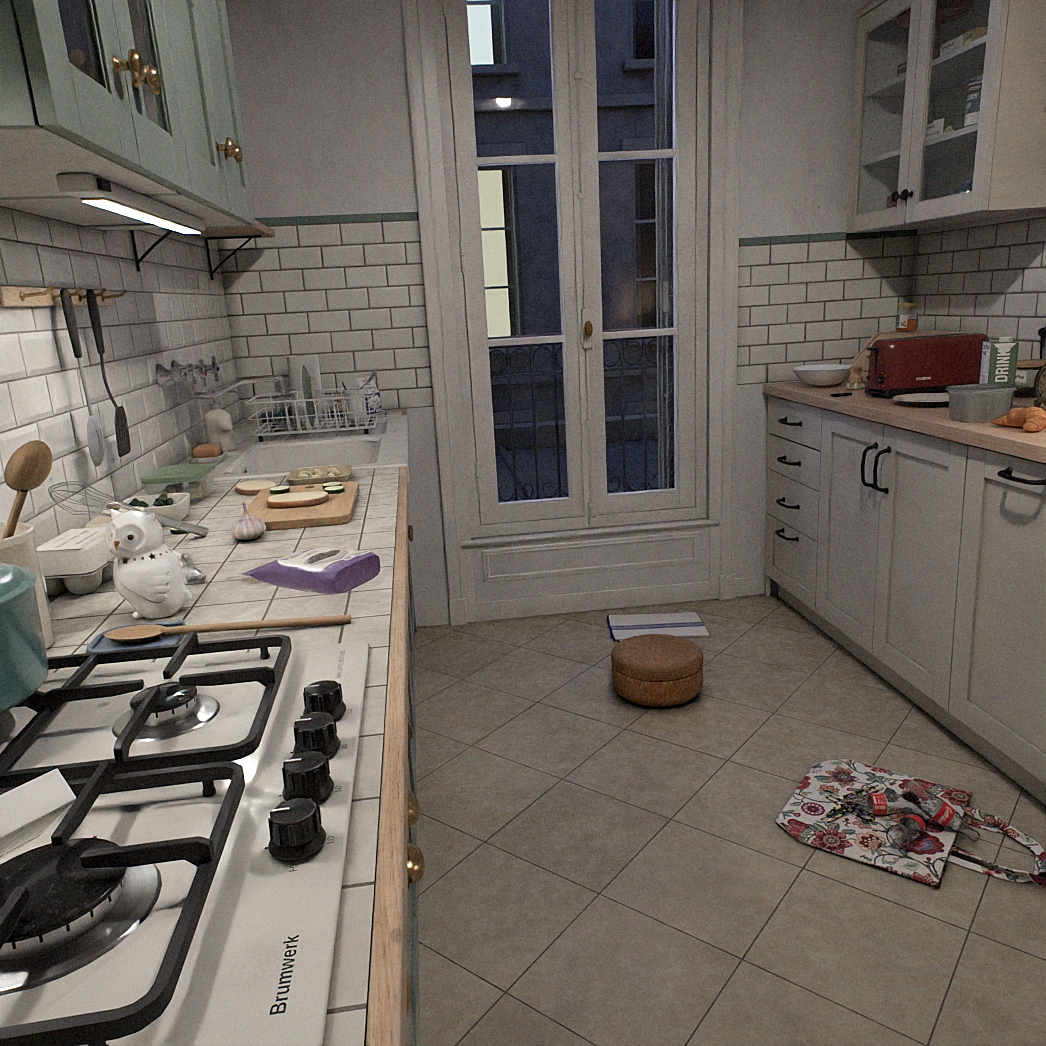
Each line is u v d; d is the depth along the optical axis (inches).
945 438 90.32
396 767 29.80
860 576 112.42
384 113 120.70
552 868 79.23
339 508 65.42
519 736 102.99
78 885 22.76
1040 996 63.42
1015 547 82.87
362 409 115.37
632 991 65.19
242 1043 18.87
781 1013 62.70
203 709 34.26
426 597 138.60
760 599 143.09
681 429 138.31
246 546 58.99
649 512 141.03
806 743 98.12
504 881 77.87
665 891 75.50
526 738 102.43
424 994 66.00
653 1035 61.40
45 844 26.38
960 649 92.21
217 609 46.81
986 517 86.64
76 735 33.06
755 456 139.65
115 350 75.67
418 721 108.09
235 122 73.04
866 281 134.81
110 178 47.61
